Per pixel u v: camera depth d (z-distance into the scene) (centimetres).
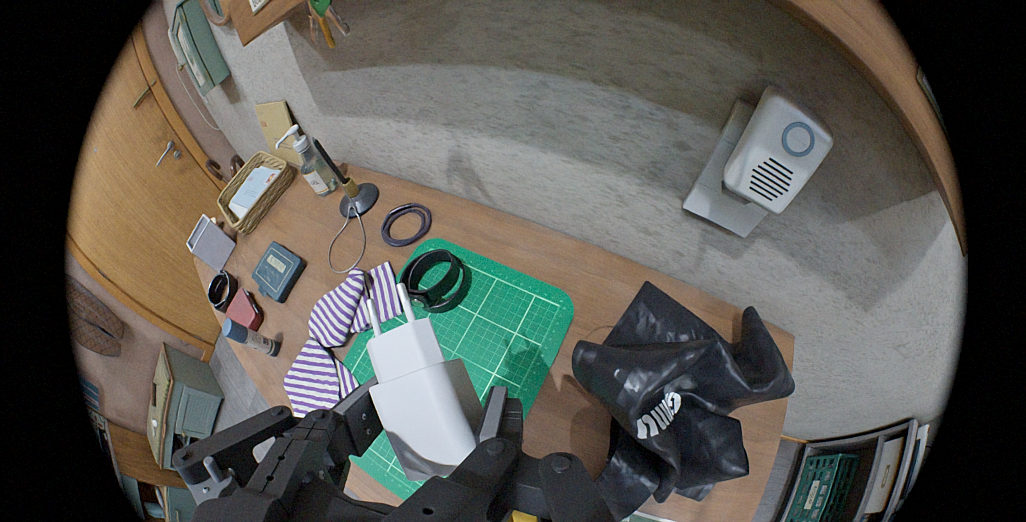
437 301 32.6
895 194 6.2
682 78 14.5
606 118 20.7
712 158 17.6
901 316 9.6
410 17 17.9
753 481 19.0
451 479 5.6
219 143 80.5
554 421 26.1
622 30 13.7
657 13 11.4
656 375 18.1
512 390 27.5
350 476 22.7
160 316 62.7
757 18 7.5
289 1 10.2
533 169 30.0
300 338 30.8
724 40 10.4
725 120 15.1
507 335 30.4
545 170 29.3
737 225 20.9
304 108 37.0
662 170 22.2
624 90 17.8
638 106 18.3
